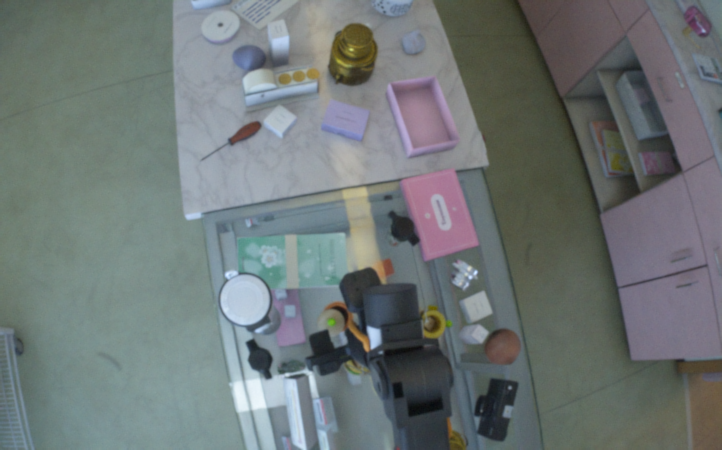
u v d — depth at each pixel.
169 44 1.990
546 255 1.982
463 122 1.032
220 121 0.960
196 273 1.779
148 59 1.960
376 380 0.476
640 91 1.747
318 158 0.968
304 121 0.983
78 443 1.545
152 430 1.612
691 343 1.434
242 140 0.947
